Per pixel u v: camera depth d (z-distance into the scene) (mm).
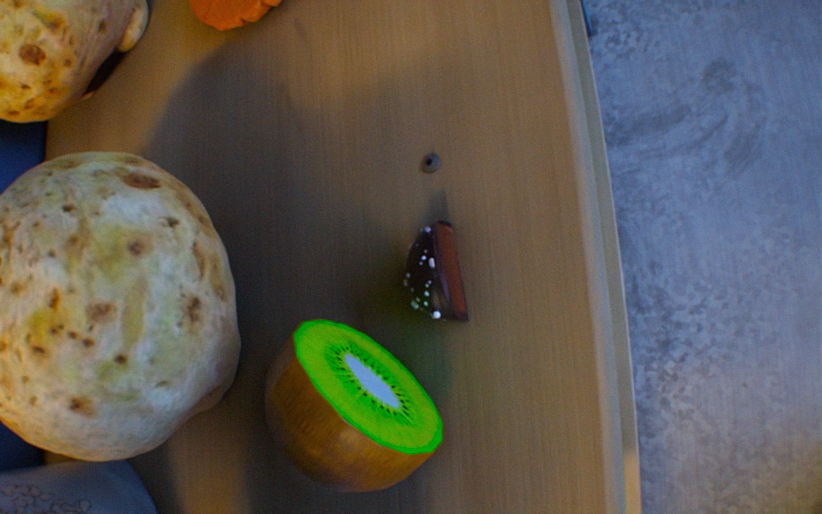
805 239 745
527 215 151
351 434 119
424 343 167
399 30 179
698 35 840
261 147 214
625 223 905
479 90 161
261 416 205
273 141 210
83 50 239
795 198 755
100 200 145
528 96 152
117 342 139
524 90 153
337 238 189
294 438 126
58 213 140
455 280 155
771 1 766
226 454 216
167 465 238
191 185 238
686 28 851
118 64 287
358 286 183
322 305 191
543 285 147
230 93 227
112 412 143
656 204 877
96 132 295
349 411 123
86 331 135
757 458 769
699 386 826
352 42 190
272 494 200
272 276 206
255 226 213
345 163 189
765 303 776
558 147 146
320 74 198
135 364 142
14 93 236
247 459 209
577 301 142
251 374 210
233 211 221
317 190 195
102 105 293
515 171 153
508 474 150
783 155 765
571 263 143
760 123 785
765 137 781
